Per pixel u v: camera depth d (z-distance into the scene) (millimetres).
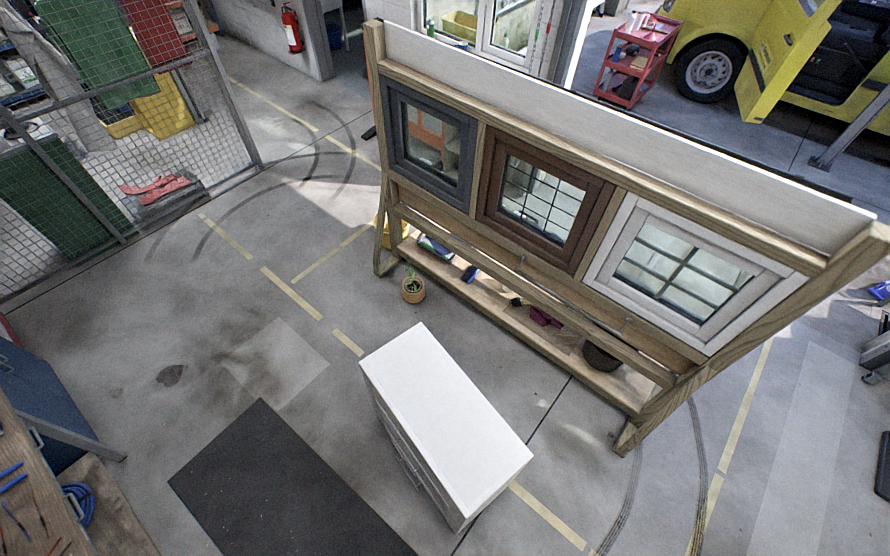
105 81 2579
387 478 2188
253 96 4519
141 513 2062
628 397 2295
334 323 2768
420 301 2896
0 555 1224
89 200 2797
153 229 3256
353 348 2656
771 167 1285
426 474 1776
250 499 2107
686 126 4367
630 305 1791
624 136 1400
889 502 2172
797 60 3212
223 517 2055
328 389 2483
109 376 2499
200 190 3553
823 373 2631
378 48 1853
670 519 2104
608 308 1890
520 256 2081
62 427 2024
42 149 2460
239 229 3280
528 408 2442
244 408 2399
